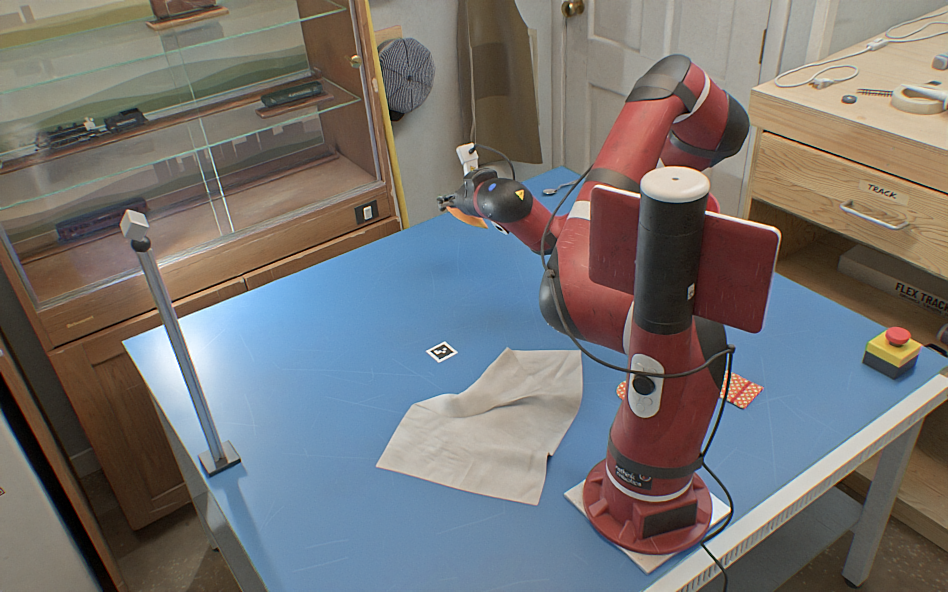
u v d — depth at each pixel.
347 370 1.690
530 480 1.415
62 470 1.800
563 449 1.470
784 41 2.104
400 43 2.342
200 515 2.092
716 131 1.403
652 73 1.353
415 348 1.734
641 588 1.235
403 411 1.578
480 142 2.819
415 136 2.654
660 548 1.267
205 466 1.480
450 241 2.084
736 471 1.407
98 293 1.865
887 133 1.709
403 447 1.498
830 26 2.006
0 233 1.691
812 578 2.043
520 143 2.819
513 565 1.280
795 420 1.496
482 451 1.467
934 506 2.053
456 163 2.810
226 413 1.608
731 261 1.031
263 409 1.610
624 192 1.084
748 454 1.437
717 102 1.380
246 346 1.779
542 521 1.344
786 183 1.942
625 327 1.199
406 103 2.426
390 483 1.432
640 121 1.315
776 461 1.420
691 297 1.074
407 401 1.600
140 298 1.931
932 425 2.272
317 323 1.831
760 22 2.142
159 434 2.123
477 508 1.374
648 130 1.308
